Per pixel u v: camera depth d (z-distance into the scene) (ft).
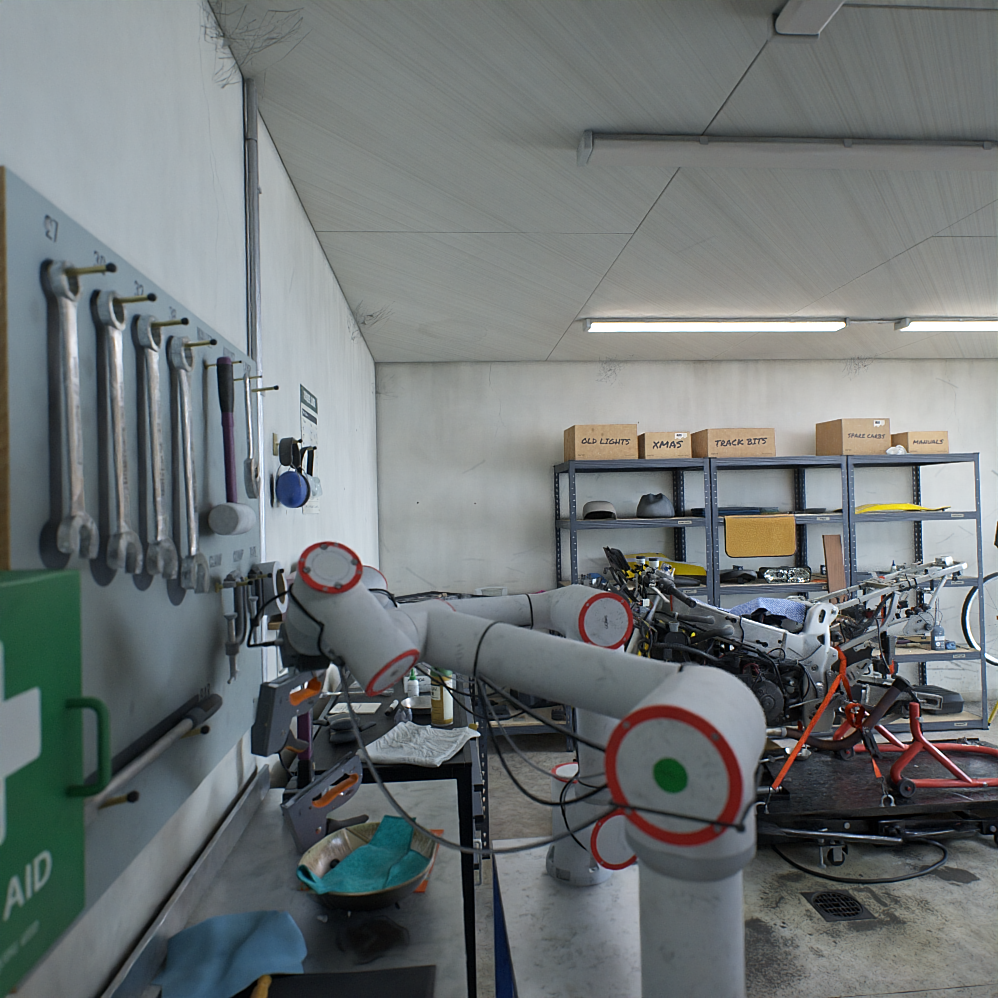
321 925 3.561
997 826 9.754
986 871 9.081
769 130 6.274
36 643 1.764
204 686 3.883
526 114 5.934
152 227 3.581
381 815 4.828
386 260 9.318
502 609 4.762
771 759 9.655
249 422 4.442
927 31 4.991
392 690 8.031
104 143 3.081
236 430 4.598
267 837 4.540
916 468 16.594
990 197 7.790
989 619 16.735
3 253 2.182
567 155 6.645
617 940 4.157
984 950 7.502
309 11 4.652
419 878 3.620
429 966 3.206
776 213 8.088
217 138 4.685
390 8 4.641
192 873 3.731
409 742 6.174
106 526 2.794
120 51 3.259
